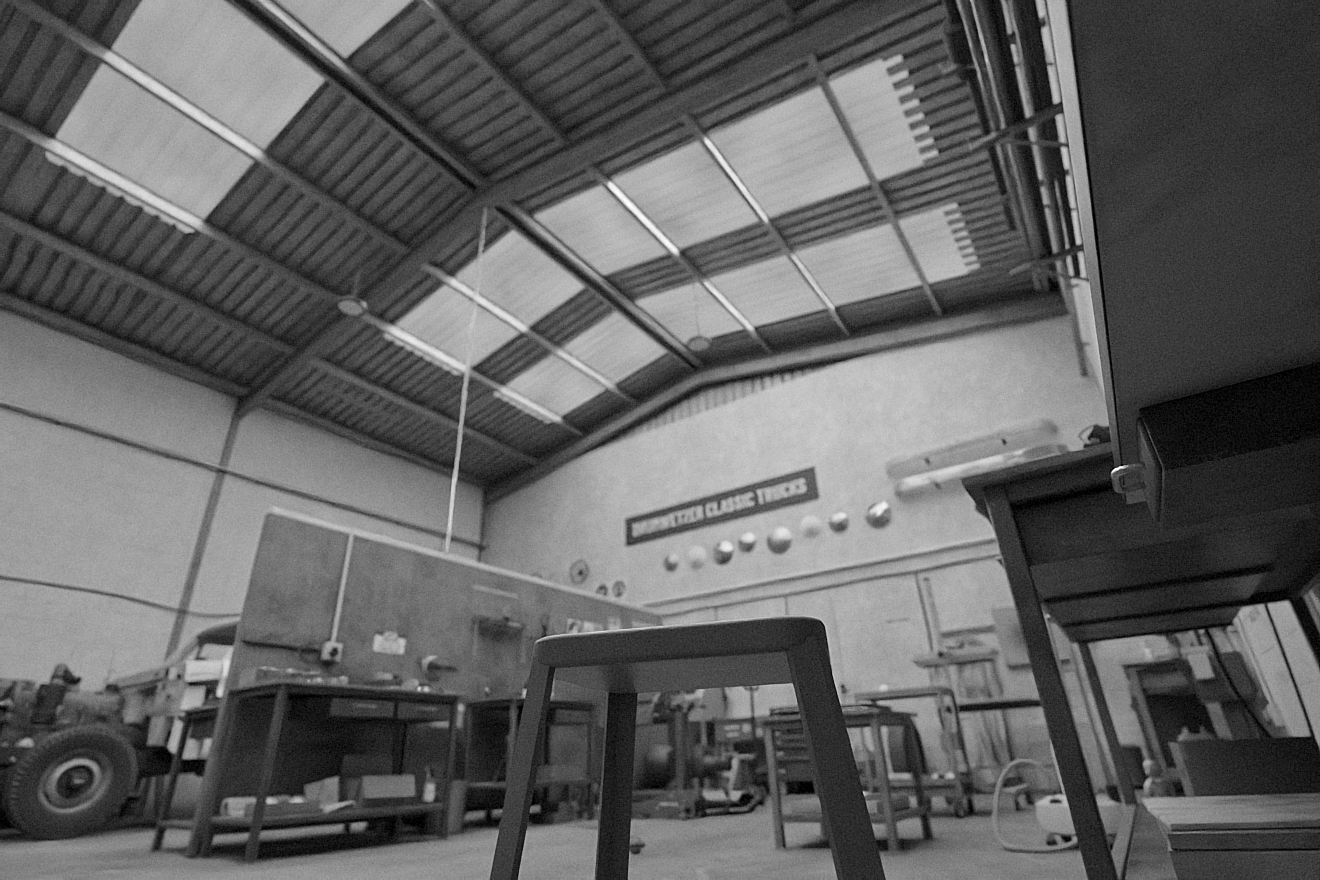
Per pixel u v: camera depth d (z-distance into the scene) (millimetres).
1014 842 3026
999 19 2741
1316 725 2843
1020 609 1178
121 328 8331
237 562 9007
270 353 9168
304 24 5806
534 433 12067
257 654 4031
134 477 8272
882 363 9164
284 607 4246
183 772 5706
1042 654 1134
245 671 3851
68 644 7276
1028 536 1256
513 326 9348
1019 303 8215
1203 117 376
